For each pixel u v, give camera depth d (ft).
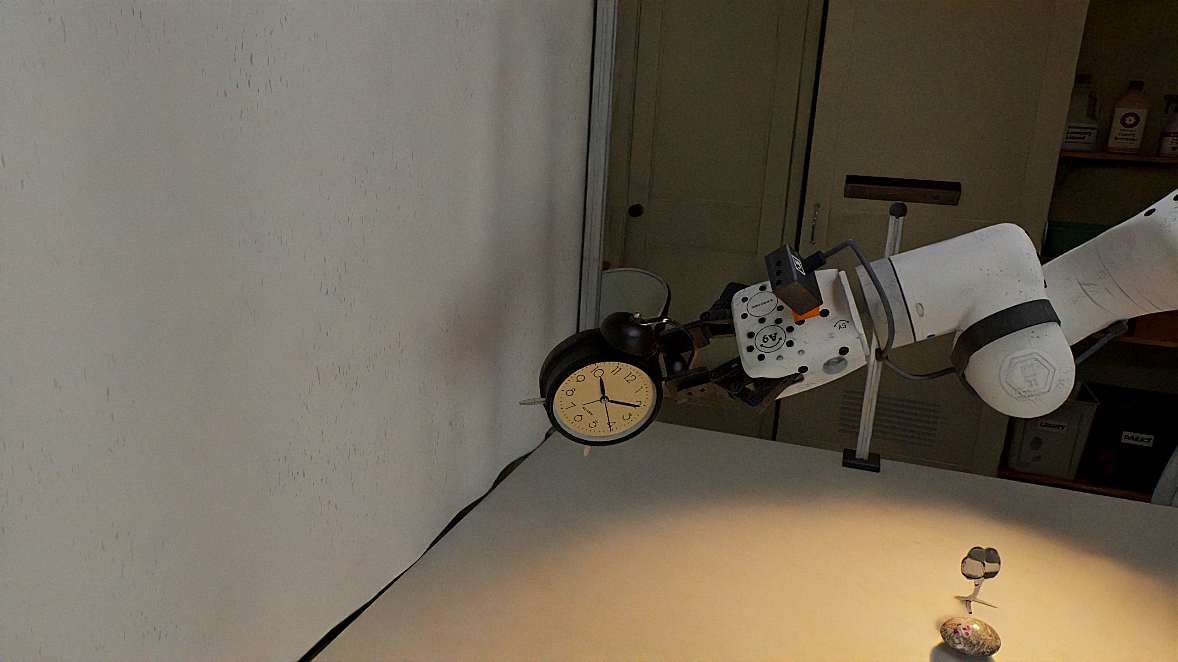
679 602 3.190
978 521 4.020
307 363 2.568
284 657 2.655
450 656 2.795
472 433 3.807
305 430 2.604
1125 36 10.374
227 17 2.081
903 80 9.117
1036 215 8.933
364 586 3.043
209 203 2.101
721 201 10.424
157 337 1.975
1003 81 8.787
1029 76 8.695
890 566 3.549
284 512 2.559
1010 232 2.145
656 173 10.660
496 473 4.183
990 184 9.036
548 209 4.355
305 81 2.379
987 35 8.749
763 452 4.729
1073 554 3.746
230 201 2.174
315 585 2.772
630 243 10.943
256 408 2.376
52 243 1.703
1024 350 2.091
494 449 4.091
